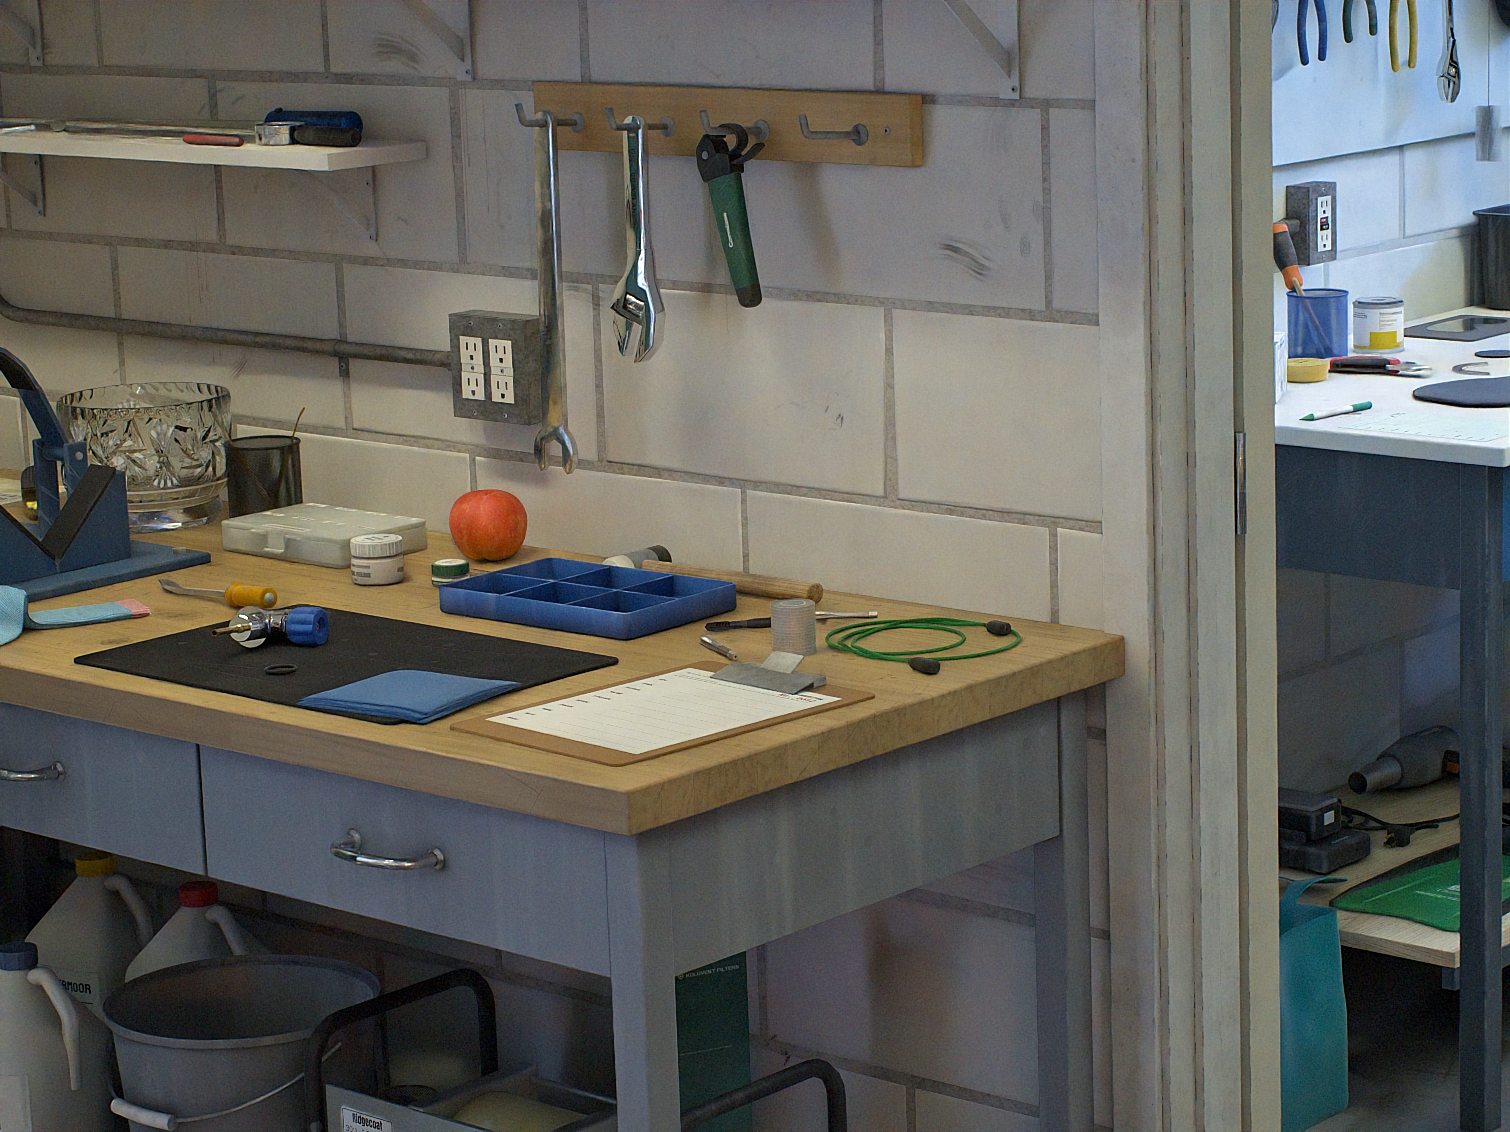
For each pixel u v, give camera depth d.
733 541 3.969
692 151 3.881
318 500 4.404
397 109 4.199
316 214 4.320
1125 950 3.694
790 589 3.816
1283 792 5.347
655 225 3.966
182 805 3.608
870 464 3.822
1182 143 3.545
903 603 3.805
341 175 4.280
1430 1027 5.288
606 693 3.455
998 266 3.667
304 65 4.289
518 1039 4.334
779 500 3.914
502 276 4.135
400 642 3.695
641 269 3.874
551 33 4.019
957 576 3.771
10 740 3.776
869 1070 3.973
